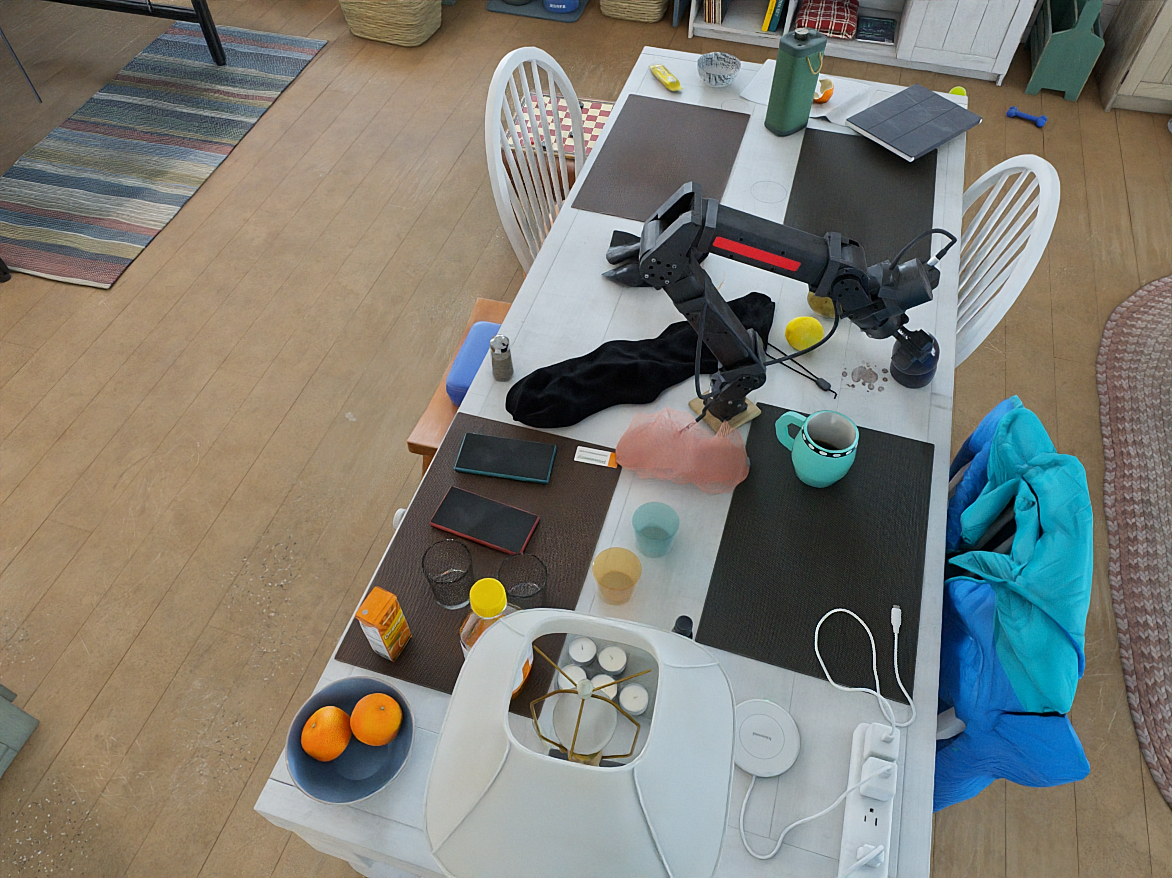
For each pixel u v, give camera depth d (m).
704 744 0.799
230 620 1.975
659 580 1.208
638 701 1.083
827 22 3.459
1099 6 3.066
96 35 3.630
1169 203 2.950
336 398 2.390
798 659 1.134
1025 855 1.674
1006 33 3.244
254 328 2.558
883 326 1.203
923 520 1.269
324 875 1.647
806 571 1.215
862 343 1.496
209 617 1.979
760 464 1.331
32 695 1.864
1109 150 3.143
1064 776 1.089
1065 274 2.723
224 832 1.694
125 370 2.452
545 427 1.365
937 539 1.251
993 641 1.097
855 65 3.506
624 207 1.725
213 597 2.010
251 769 1.769
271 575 2.045
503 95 1.792
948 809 1.726
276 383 2.423
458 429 1.371
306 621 1.974
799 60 1.739
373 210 2.908
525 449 1.333
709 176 1.791
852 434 1.264
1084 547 1.071
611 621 0.912
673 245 1.081
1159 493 2.194
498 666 0.819
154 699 1.859
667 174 1.794
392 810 1.017
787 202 1.741
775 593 1.193
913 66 3.481
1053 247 2.804
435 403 1.808
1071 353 2.509
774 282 1.592
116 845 1.678
